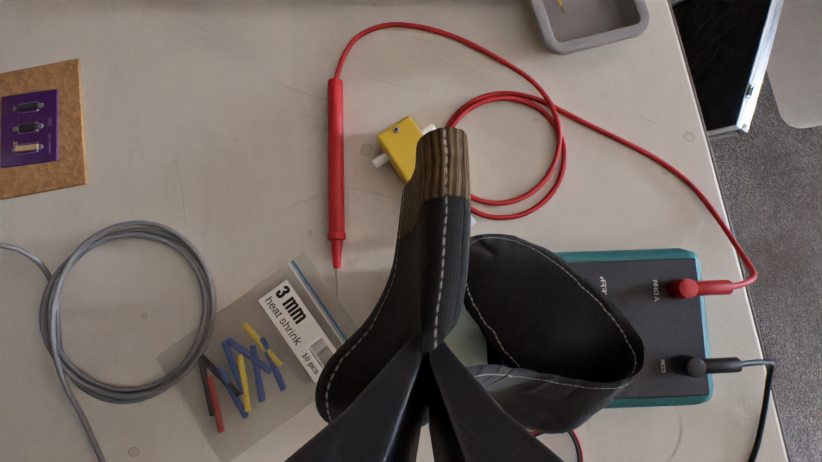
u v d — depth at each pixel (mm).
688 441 265
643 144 290
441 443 96
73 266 285
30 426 272
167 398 273
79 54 305
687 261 245
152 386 271
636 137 291
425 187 132
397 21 304
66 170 291
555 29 298
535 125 293
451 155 132
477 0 305
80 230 288
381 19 304
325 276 282
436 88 297
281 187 290
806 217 1182
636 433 266
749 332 273
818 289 1156
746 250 1173
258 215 288
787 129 1215
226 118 297
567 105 294
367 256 283
